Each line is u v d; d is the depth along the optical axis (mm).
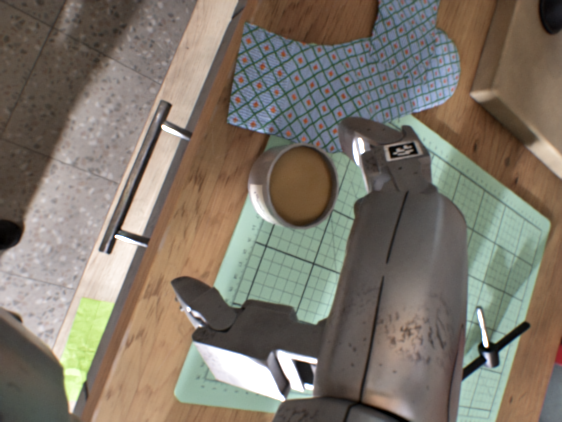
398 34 357
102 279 886
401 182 148
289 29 307
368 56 346
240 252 297
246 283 302
